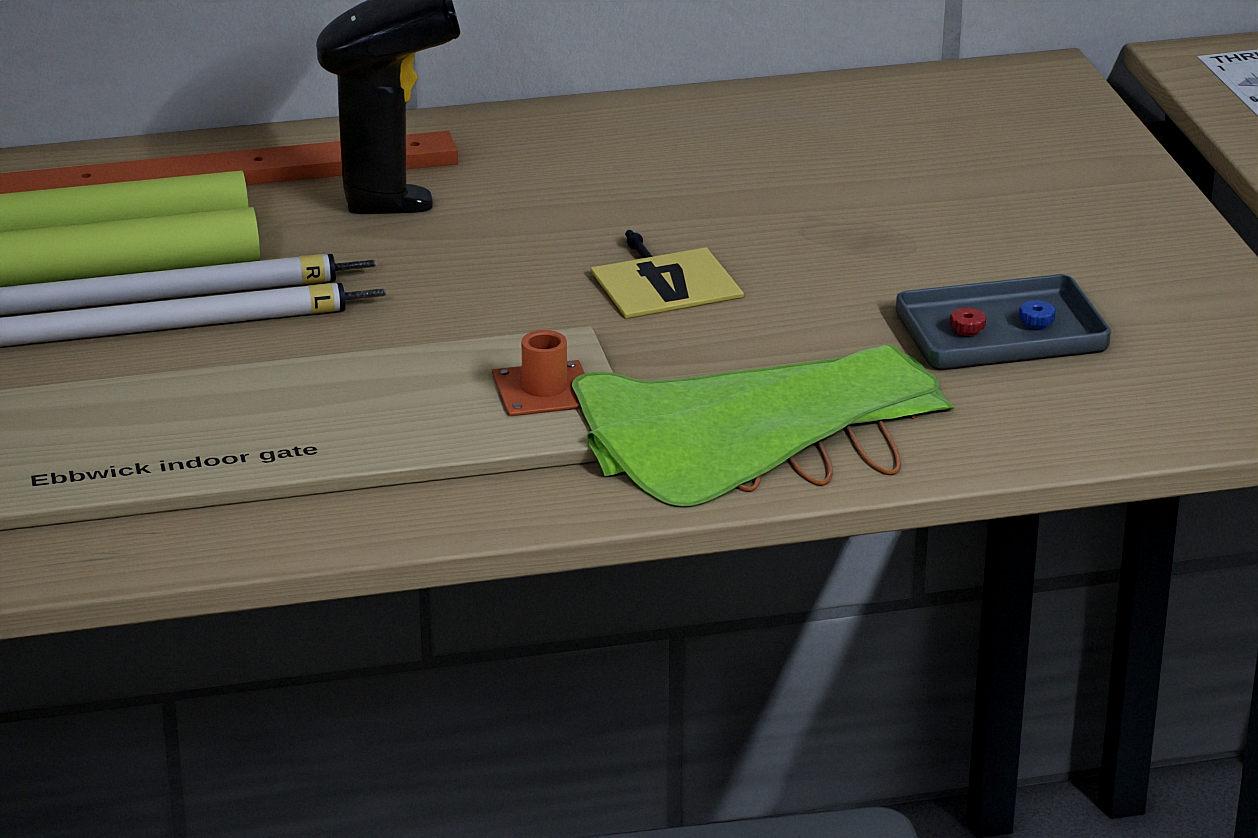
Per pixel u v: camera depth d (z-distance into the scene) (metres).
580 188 2.433
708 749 2.946
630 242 2.344
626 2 2.552
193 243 2.292
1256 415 2.146
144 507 2.031
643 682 2.892
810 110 2.554
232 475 2.053
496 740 2.887
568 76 2.573
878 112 2.551
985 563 2.865
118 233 2.285
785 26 2.595
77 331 2.220
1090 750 3.051
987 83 2.599
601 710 2.897
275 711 2.817
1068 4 2.644
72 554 1.995
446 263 2.328
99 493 2.034
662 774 2.949
